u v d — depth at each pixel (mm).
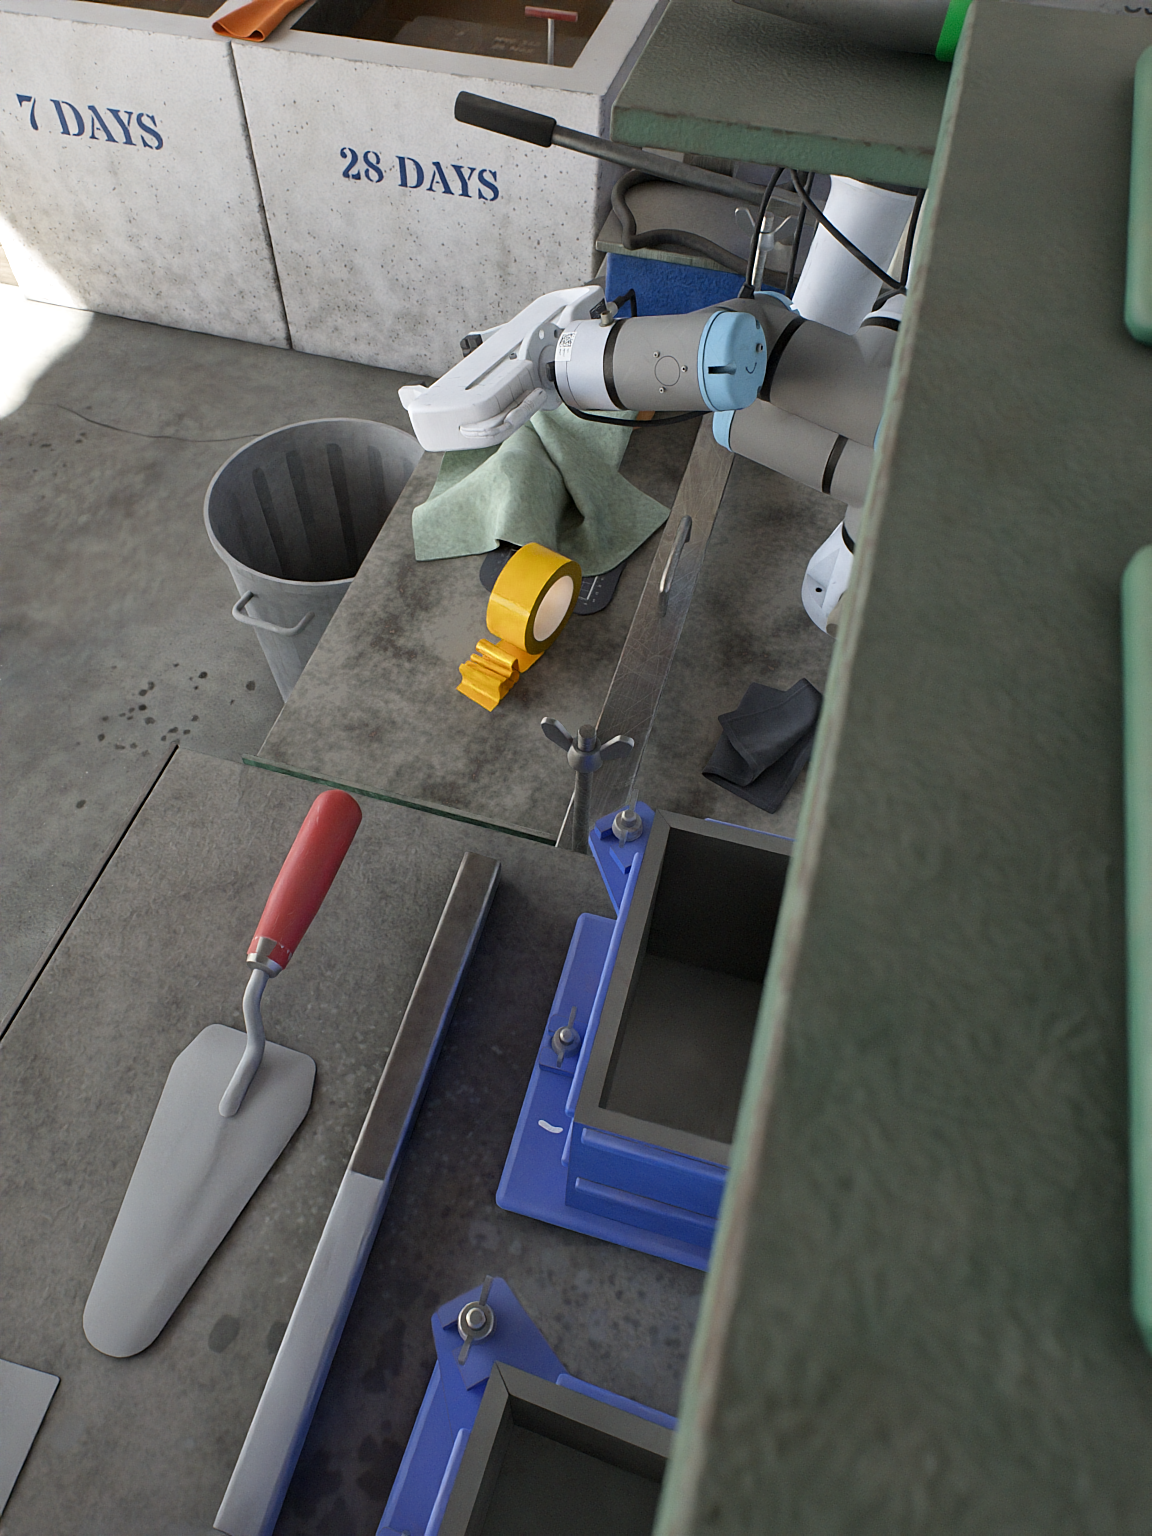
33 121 2194
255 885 730
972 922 124
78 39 2029
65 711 1890
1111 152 220
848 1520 93
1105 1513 93
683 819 566
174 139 2132
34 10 2029
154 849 746
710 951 660
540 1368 471
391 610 1044
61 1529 531
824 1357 100
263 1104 645
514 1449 538
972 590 153
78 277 2477
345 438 1692
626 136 406
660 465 1158
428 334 2313
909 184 390
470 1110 644
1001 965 121
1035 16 256
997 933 123
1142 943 117
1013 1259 104
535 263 2109
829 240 858
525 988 687
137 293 2463
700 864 584
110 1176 625
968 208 209
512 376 789
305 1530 531
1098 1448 96
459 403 779
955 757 137
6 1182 623
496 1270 595
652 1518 522
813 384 775
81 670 1941
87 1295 590
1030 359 182
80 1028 675
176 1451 549
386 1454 548
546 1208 602
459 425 786
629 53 1922
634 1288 590
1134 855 124
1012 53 245
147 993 687
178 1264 595
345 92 1957
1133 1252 103
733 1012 665
